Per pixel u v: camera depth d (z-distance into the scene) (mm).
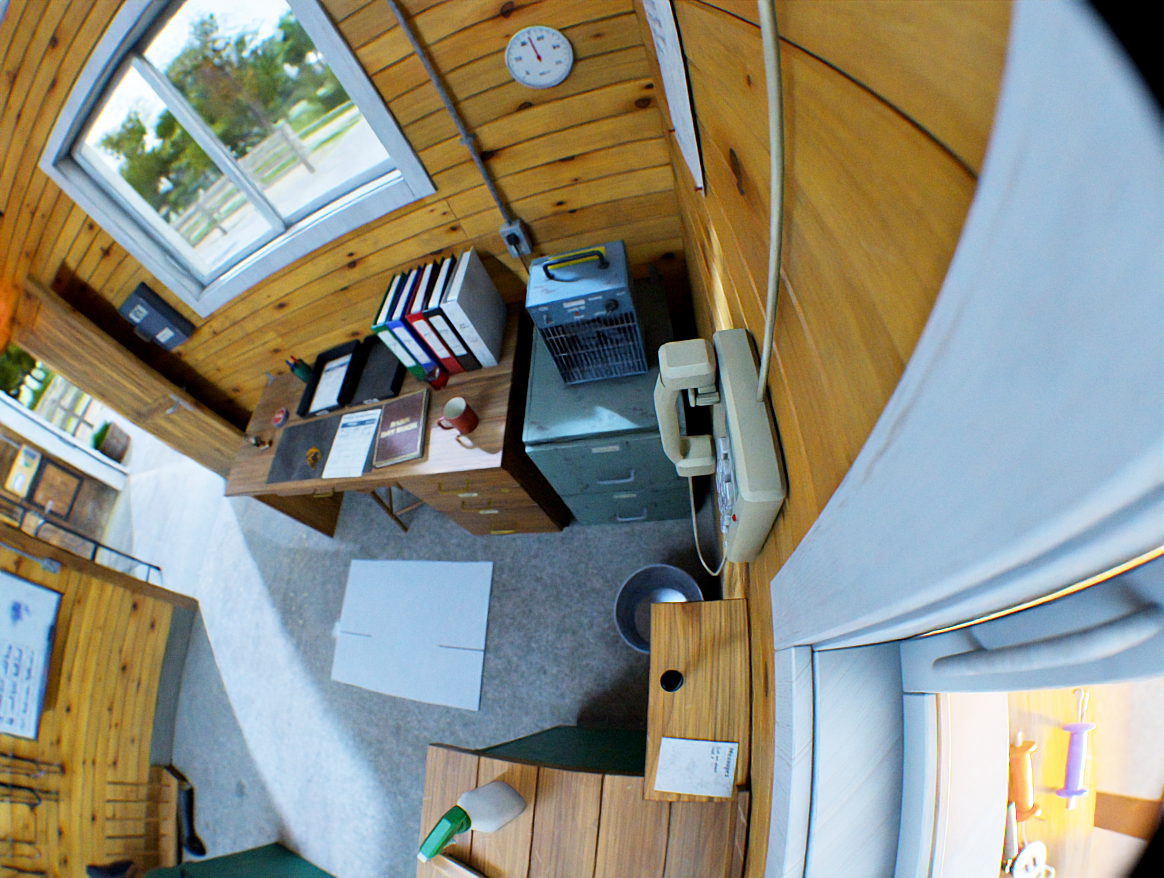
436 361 1409
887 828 179
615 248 971
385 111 875
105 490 4292
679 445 588
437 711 1678
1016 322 51
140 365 1624
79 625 1726
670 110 616
